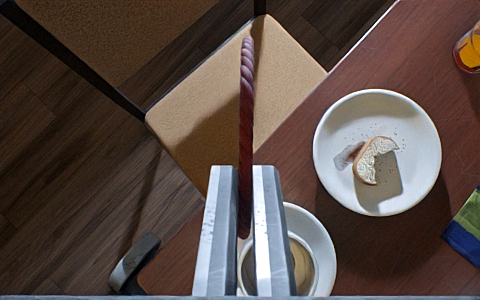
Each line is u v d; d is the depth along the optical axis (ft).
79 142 4.142
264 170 0.393
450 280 1.520
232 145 2.569
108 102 4.186
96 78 1.999
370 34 1.650
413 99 1.611
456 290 1.515
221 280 0.260
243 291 1.309
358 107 1.573
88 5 1.565
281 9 4.258
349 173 1.549
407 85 1.619
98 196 4.066
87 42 1.713
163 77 4.202
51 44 1.634
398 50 1.638
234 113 2.595
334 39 4.200
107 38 1.780
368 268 1.534
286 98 2.597
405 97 1.551
